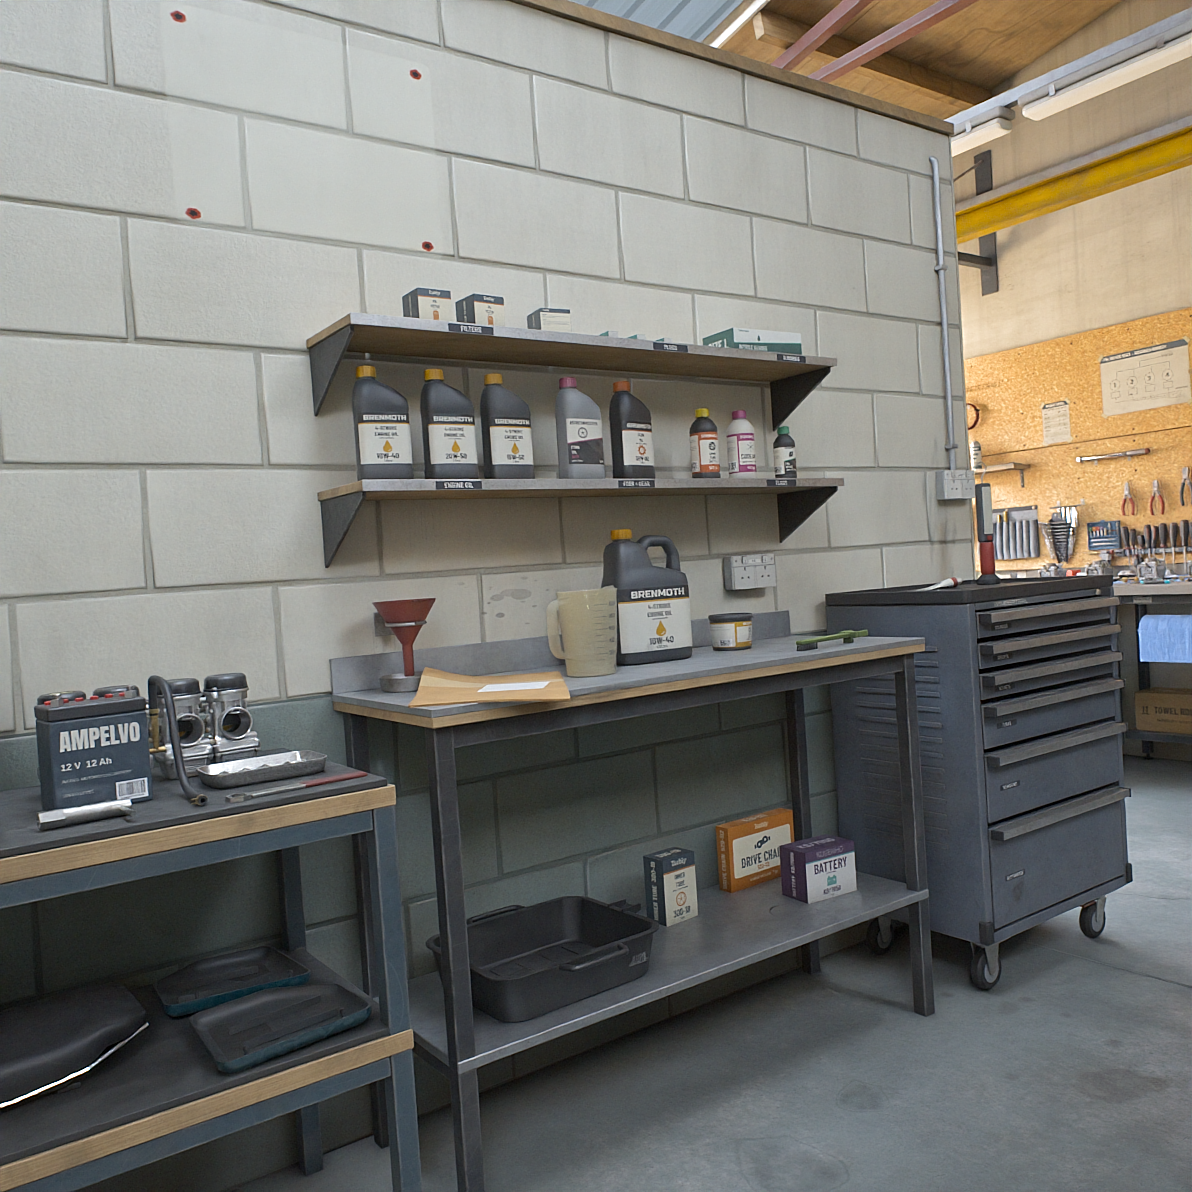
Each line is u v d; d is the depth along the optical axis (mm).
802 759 2752
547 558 2367
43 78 1786
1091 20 5149
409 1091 1608
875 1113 2059
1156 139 3981
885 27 4918
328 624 2064
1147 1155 1859
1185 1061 2180
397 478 1991
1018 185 5479
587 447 2244
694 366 2493
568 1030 1874
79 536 1807
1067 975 2649
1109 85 3814
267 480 2000
